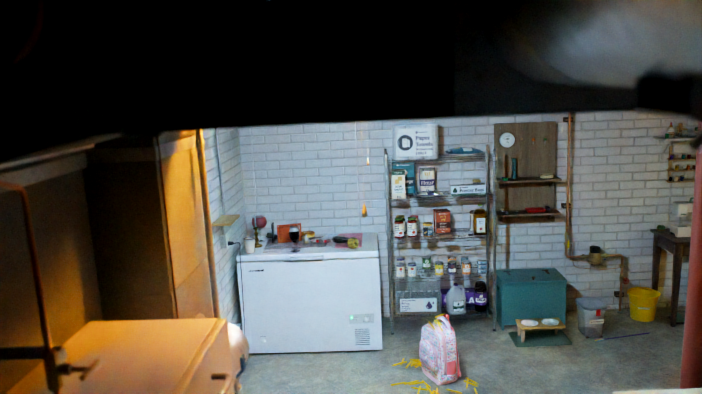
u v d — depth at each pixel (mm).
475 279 4919
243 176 5187
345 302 4638
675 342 4601
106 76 547
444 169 5117
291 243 4875
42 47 547
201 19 534
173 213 1181
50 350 650
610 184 5095
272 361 4640
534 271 5142
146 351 904
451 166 5110
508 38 462
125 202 1114
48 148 591
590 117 4988
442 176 5130
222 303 4369
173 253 1171
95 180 1107
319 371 4441
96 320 1061
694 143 295
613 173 5077
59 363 684
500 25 467
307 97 545
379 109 545
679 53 243
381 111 545
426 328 4204
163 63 543
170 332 973
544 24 363
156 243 1128
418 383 4173
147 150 1090
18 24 478
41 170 891
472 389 4071
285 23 532
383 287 5347
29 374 842
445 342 4070
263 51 537
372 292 4615
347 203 5205
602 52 311
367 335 4685
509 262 5263
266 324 4697
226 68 542
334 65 537
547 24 358
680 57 247
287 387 4223
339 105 545
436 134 4745
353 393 4098
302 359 4651
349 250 4593
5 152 573
